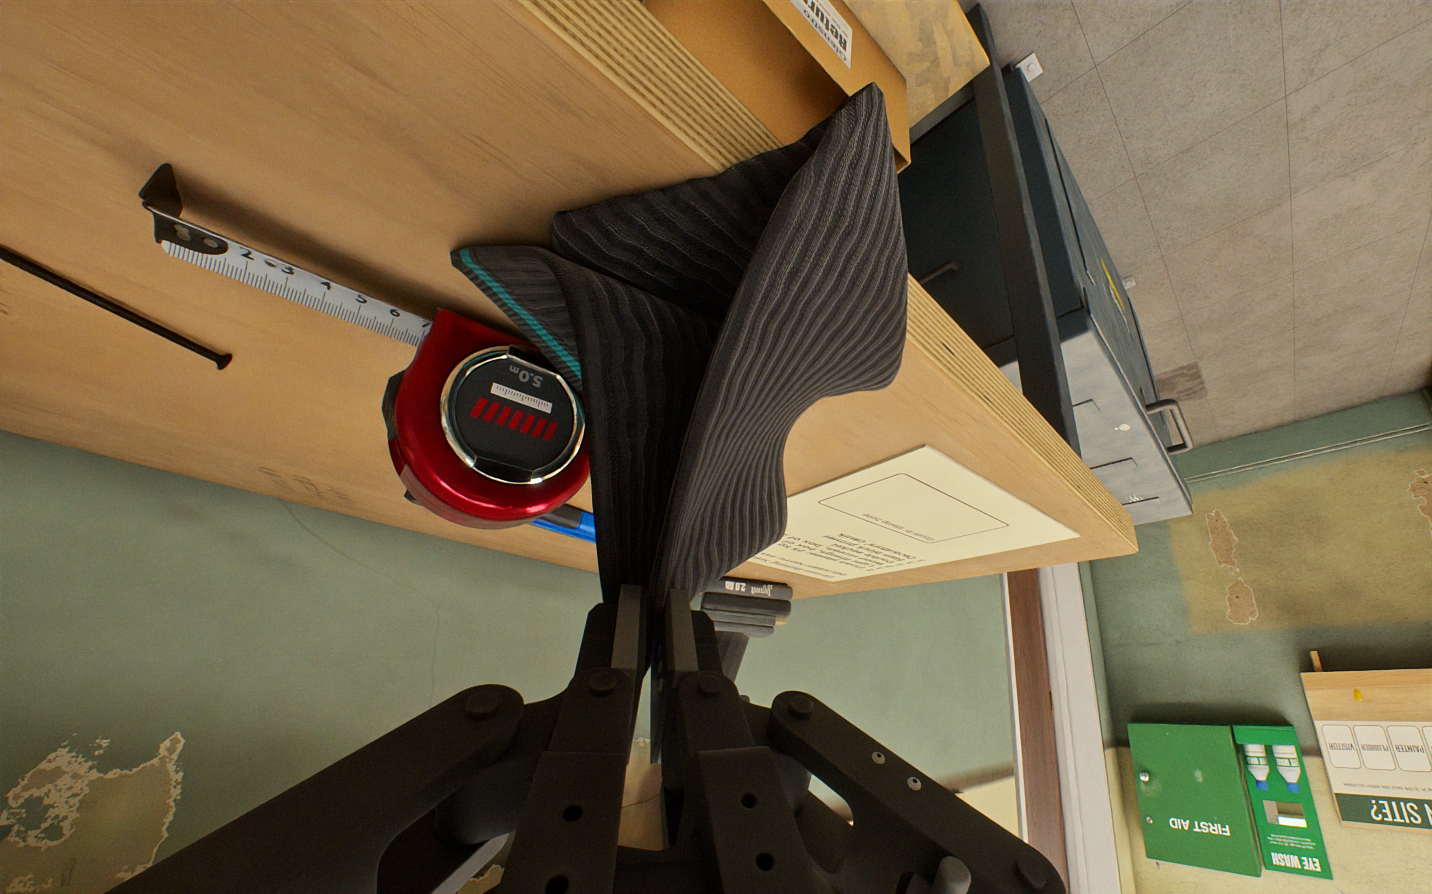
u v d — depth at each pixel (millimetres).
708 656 112
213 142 114
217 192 128
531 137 114
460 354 161
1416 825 1389
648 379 124
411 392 148
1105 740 1966
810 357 137
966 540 396
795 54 721
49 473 321
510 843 482
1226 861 1592
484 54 97
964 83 749
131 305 174
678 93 119
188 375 222
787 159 128
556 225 125
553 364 179
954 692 1193
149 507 357
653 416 127
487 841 72
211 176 123
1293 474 1944
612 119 110
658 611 118
